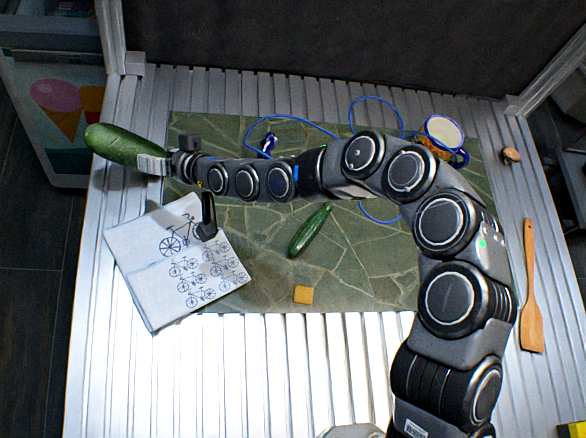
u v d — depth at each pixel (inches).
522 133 43.57
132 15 32.81
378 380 30.11
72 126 50.59
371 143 15.65
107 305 28.33
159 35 35.10
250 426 27.18
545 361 33.38
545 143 94.18
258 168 19.95
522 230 38.23
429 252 12.90
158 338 28.24
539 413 31.45
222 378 28.50
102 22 30.87
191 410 26.83
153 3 32.12
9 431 51.55
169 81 36.73
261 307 30.51
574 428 29.52
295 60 38.87
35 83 43.63
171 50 36.48
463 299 11.60
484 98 95.51
